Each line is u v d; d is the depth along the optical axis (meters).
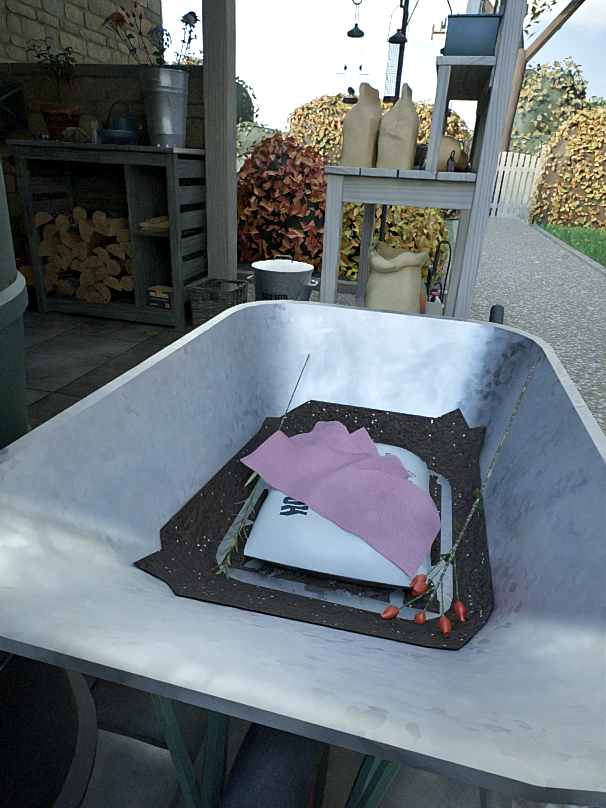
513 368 0.941
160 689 0.286
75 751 0.799
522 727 0.300
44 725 0.710
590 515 0.514
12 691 0.645
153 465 0.685
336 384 1.060
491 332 0.994
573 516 0.542
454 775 0.255
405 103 1.338
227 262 2.947
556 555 0.538
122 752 0.830
